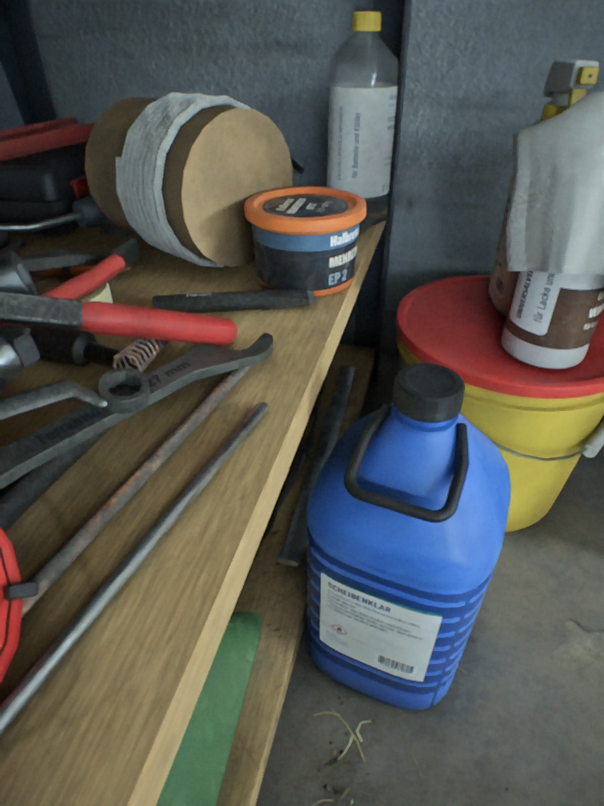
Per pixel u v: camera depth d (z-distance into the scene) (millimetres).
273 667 488
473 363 547
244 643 443
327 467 421
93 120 897
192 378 369
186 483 308
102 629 234
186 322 362
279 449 331
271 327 460
